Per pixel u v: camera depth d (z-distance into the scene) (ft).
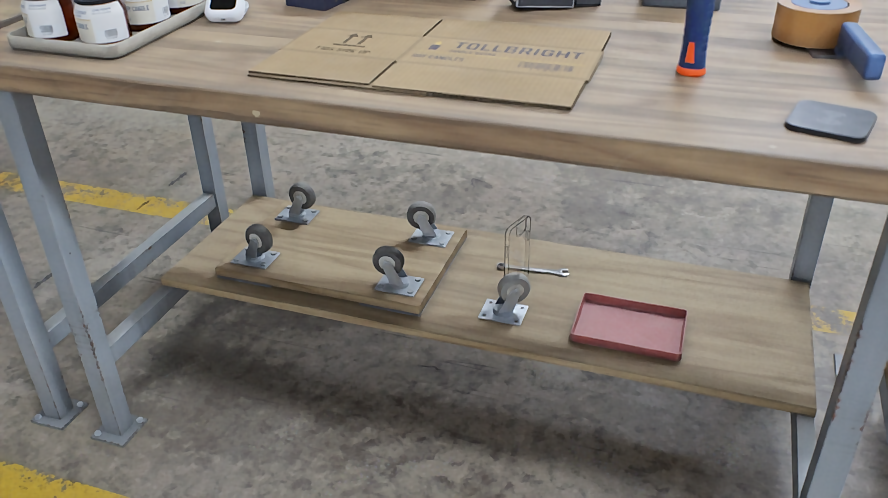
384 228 5.964
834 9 3.568
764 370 4.669
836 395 3.397
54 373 5.336
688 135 2.916
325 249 5.738
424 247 5.729
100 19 3.746
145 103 3.579
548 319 5.124
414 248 5.721
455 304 5.283
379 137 3.262
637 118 3.054
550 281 5.478
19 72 3.736
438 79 3.385
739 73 3.425
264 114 3.394
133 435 5.330
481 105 3.198
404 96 3.298
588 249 5.805
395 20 4.104
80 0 3.711
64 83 3.678
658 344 4.874
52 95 3.740
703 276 5.484
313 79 3.448
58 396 5.404
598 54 3.600
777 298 5.253
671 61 3.569
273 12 4.364
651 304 5.130
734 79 3.368
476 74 3.424
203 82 3.491
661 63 3.551
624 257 5.706
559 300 5.293
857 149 2.786
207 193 6.800
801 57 3.572
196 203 6.657
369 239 5.838
